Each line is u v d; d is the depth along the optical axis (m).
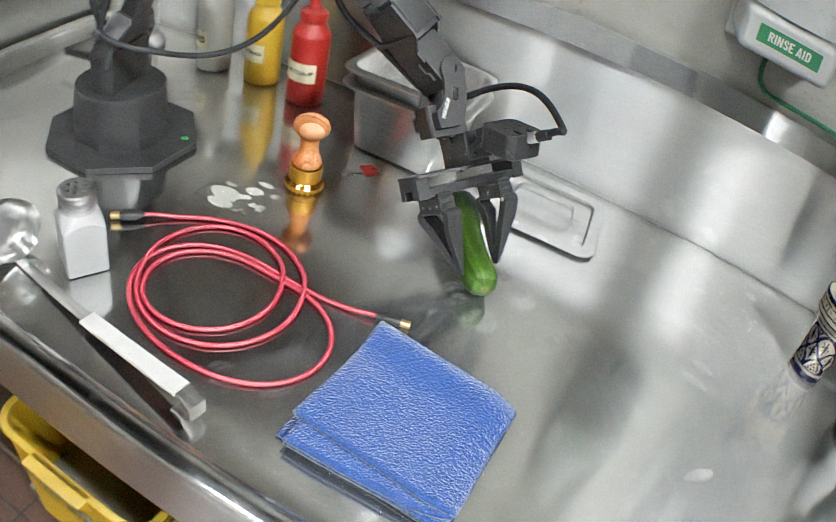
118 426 0.522
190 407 0.552
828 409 0.631
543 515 0.525
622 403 0.625
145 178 0.836
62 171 0.834
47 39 1.083
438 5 0.919
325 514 0.516
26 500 1.433
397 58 0.698
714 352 0.693
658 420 0.610
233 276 0.715
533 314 0.714
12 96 0.979
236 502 0.481
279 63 1.048
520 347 0.674
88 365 0.606
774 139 0.690
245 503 0.480
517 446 0.579
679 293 0.770
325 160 0.904
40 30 1.108
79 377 0.551
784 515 0.519
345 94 1.064
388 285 0.727
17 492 1.445
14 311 0.646
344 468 0.531
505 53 0.899
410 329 0.680
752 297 0.783
